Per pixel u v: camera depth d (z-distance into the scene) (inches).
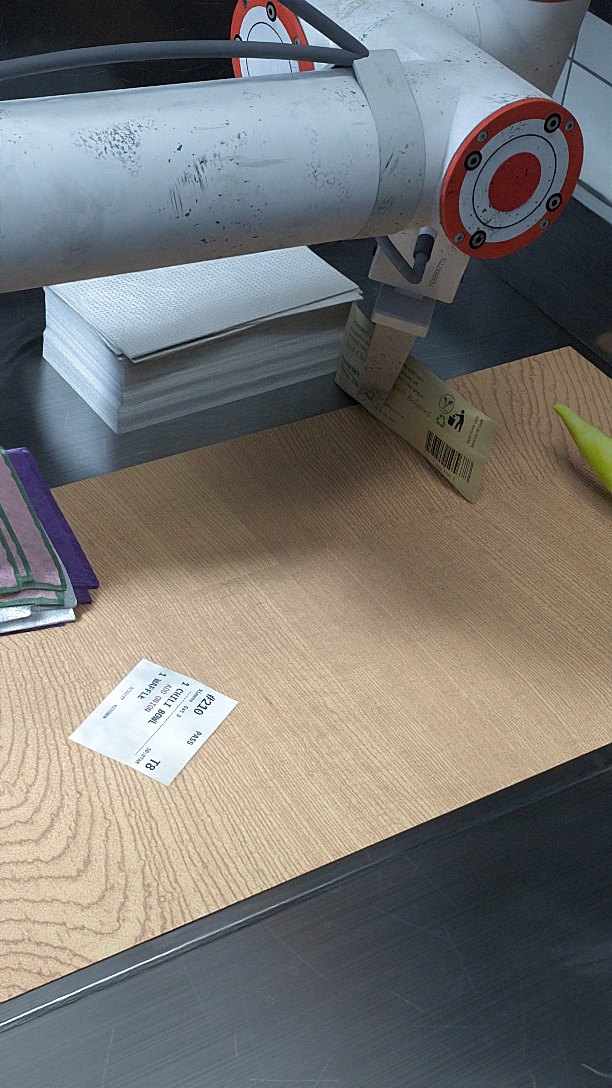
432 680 39.47
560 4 34.90
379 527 43.60
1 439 44.69
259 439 45.92
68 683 38.04
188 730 37.32
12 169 26.69
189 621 40.06
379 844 35.55
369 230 31.15
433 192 31.09
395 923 34.02
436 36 32.42
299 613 40.72
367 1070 31.36
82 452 44.67
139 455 44.85
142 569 41.29
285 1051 31.47
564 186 32.39
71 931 32.91
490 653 40.42
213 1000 32.14
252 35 34.64
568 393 49.40
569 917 34.65
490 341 51.18
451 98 30.94
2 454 42.78
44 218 27.06
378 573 42.20
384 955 33.39
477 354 50.54
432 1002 32.68
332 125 29.61
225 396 47.02
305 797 36.25
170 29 49.83
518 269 53.21
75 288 46.02
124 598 40.41
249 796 36.09
